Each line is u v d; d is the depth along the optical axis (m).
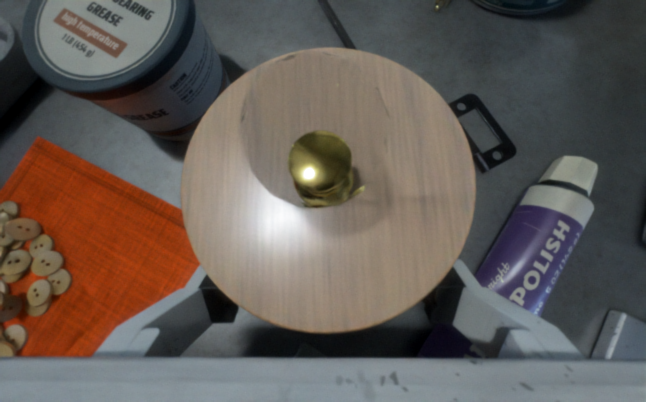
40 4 0.160
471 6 0.233
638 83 0.209
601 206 0.194
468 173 0.084
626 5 0.223
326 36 0.237
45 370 0.057
